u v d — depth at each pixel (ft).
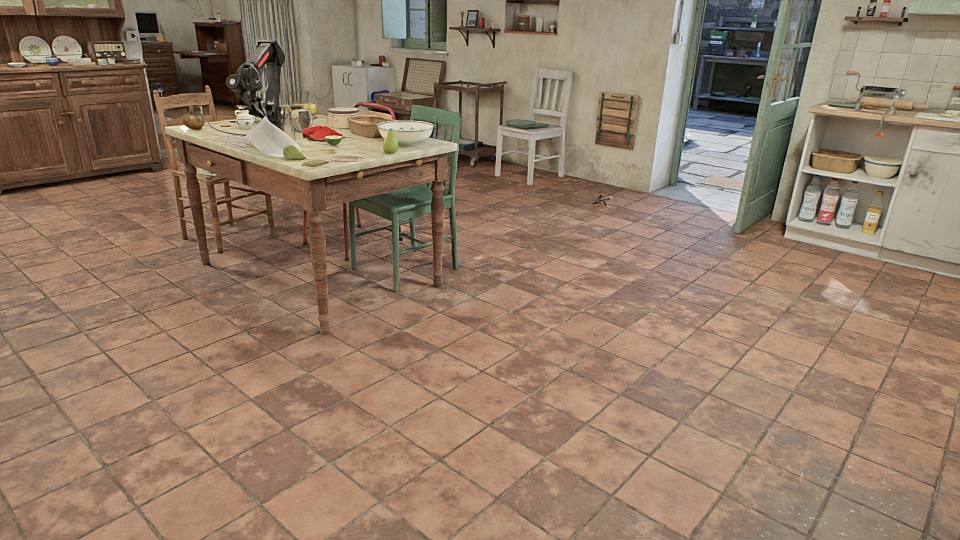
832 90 13.027
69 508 5.716
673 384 7.930
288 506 5.813
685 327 9.410
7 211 13.701
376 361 8.279
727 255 12.349
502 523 5.687
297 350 8.468
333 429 6.897
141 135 16.701
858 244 12.525
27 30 15.361
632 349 8.740
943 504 6.065
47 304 9.552
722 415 7.338
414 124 9.783
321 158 8.374
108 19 16.609
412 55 21.192
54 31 15.799
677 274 11.356
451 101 20.565
